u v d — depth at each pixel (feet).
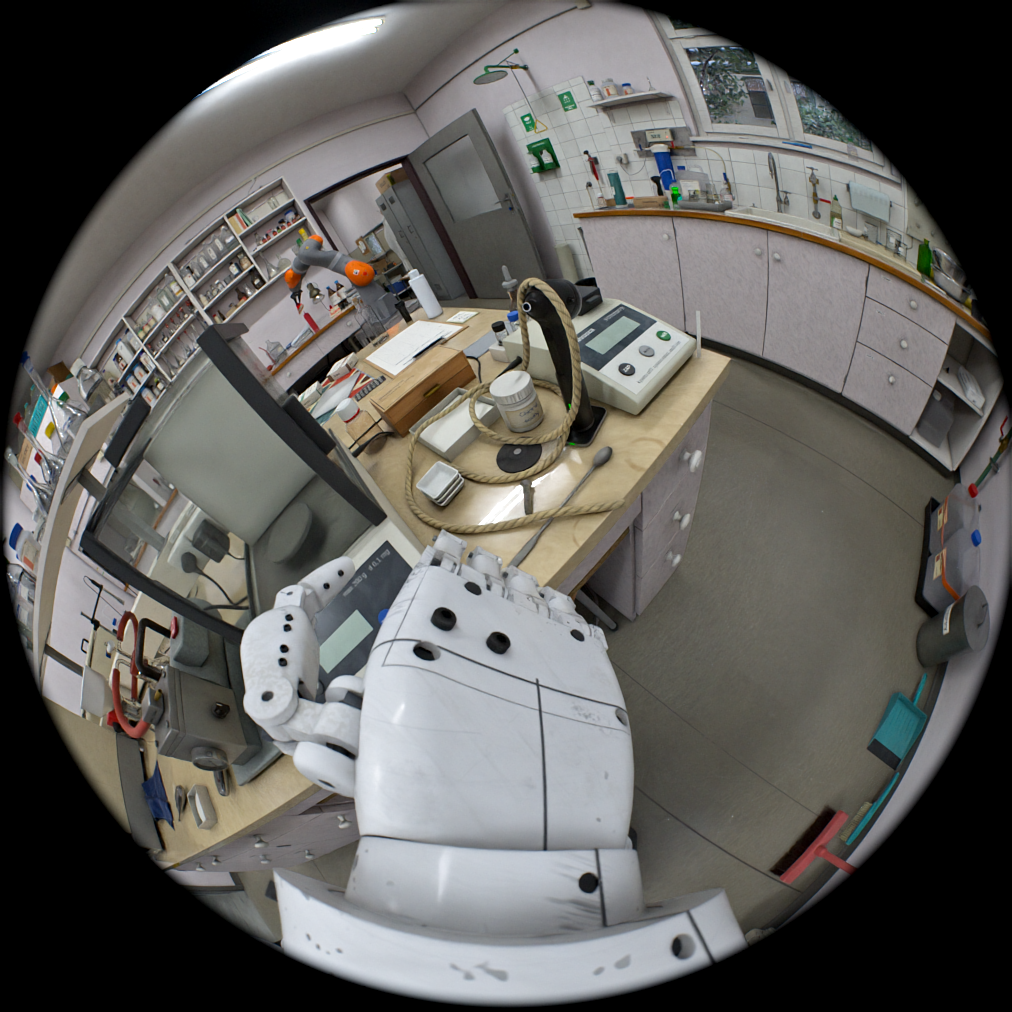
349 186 10.634
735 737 2.028
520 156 5.427
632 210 3.774
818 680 1.898
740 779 1.718
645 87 1.983
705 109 1.832
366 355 3.024
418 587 0.304
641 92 2.153
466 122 4.155
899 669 1.274
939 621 0.930
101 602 3.276
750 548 3.073
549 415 1.428
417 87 3.755
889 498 2.318
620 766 0.180
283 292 6.704
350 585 0.906
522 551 1.074
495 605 0.320
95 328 2.374
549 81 2.727
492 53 2.150
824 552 2.584
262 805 0.680
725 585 2.984
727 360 1.262
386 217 9.502
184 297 4.265
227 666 1.017
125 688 1.021
